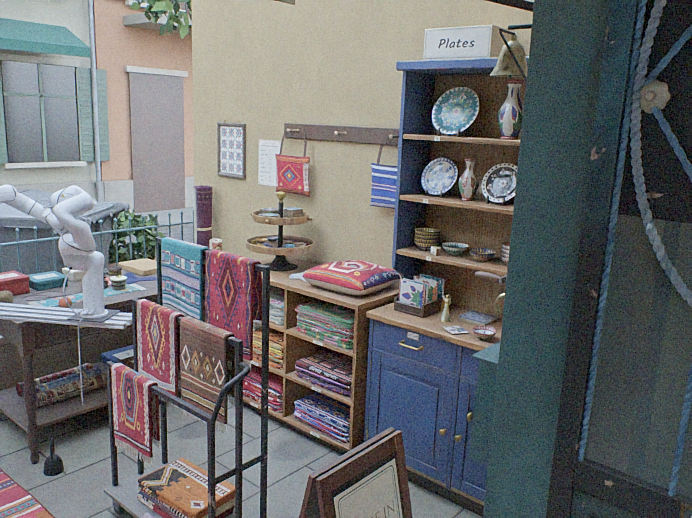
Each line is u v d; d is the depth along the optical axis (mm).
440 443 2936
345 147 3623
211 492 2276
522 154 1664
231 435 3542
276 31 3860
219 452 3359
